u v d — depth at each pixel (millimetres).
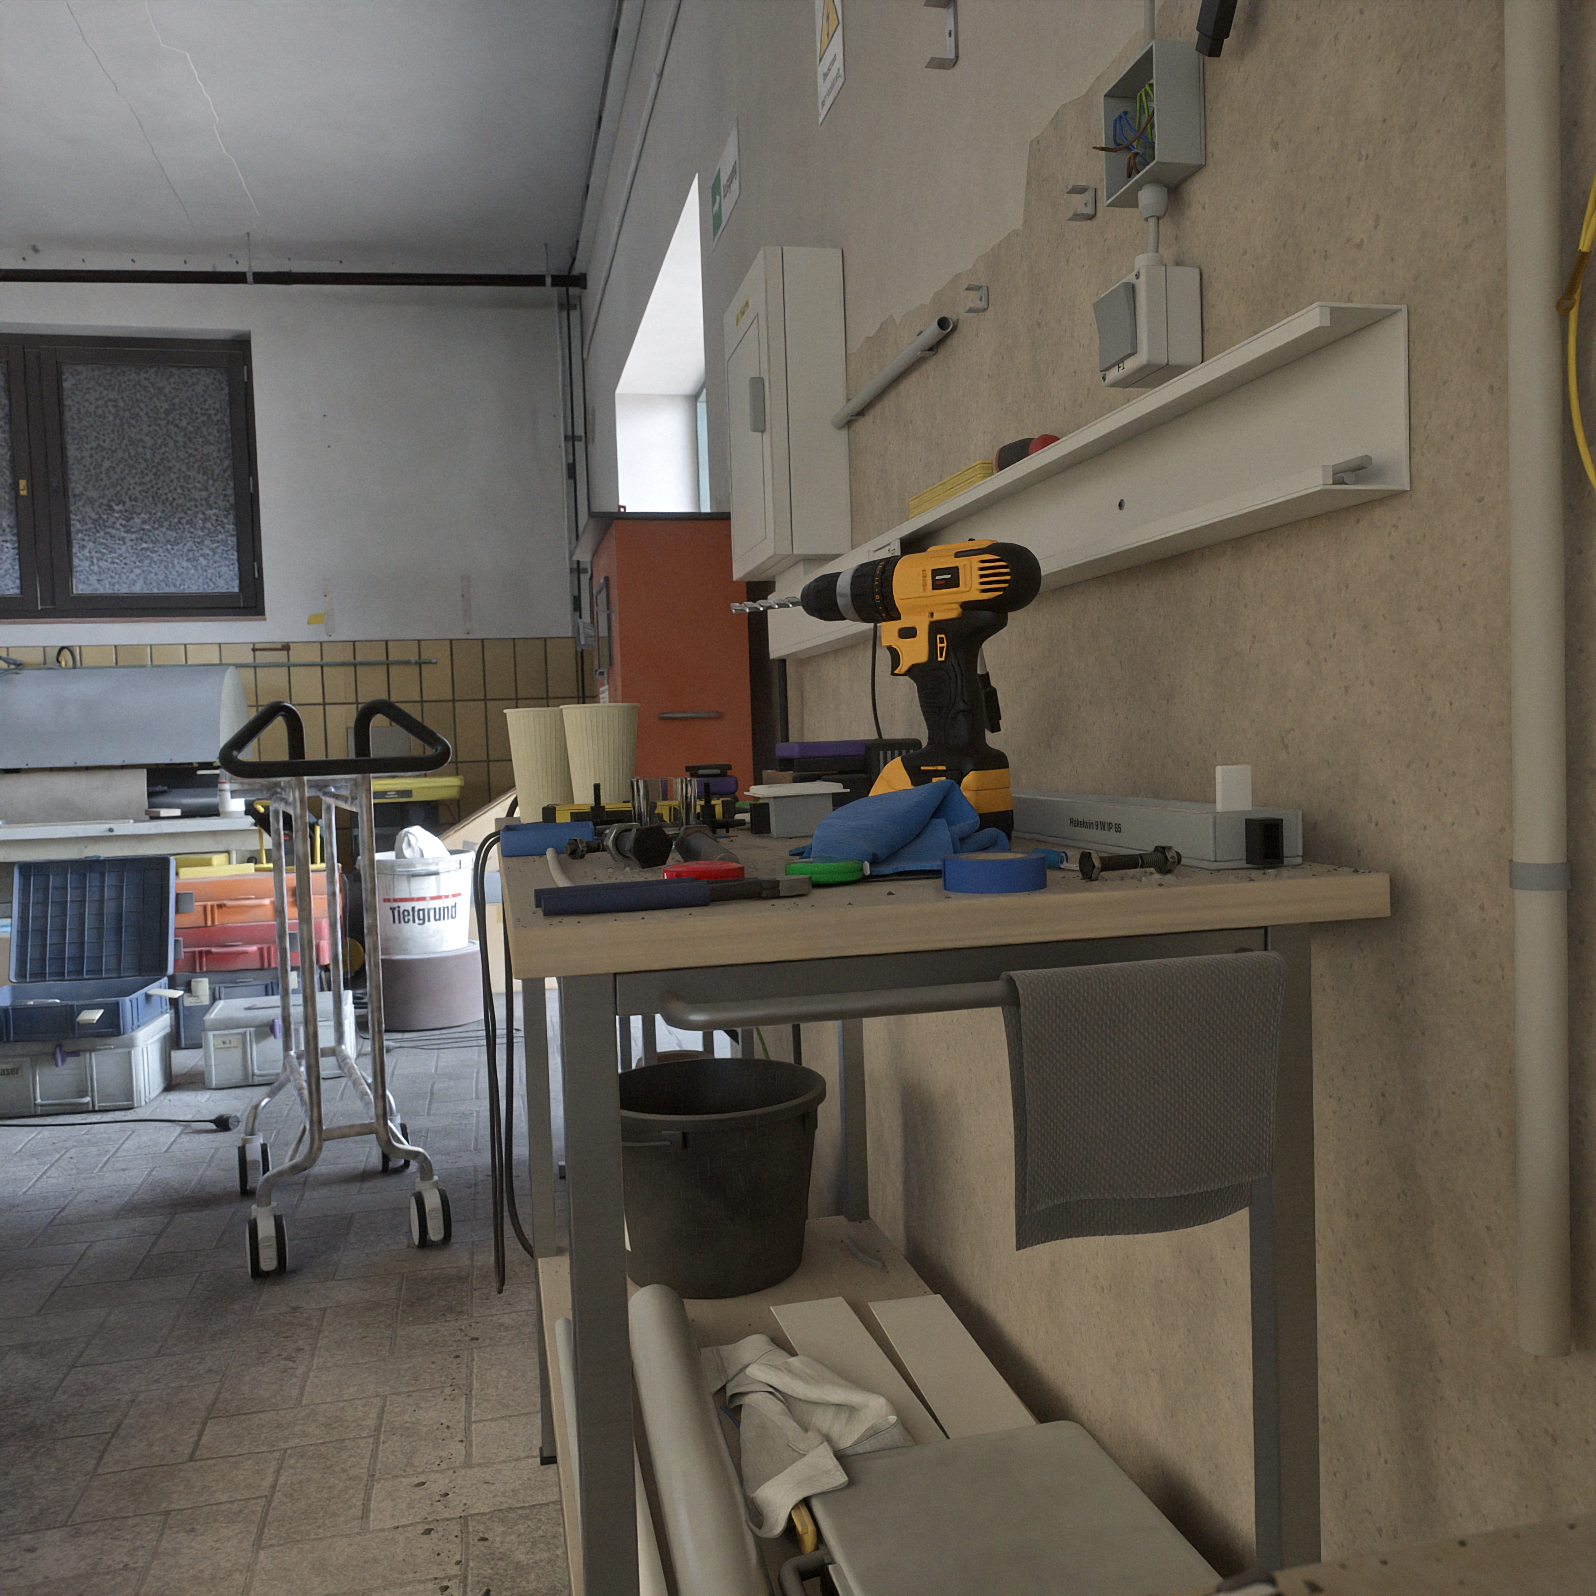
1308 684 941
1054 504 1329
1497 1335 789
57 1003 3665
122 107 4830
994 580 1082
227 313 6321
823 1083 1753
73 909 4081
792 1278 1721
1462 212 776
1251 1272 883
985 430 1509
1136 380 1093
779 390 2029
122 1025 3691
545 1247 1819
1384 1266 887
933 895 796
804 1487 1132
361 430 6473
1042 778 1397
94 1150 3375
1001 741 1503
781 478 2034
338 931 3180
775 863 1024
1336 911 823
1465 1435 819
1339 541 900
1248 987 746
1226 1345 1088
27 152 5160
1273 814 883
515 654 6661
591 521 2517
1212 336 1042
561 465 6689
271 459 6388
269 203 5715
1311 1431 867
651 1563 1092
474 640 6613
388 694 6535
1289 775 968
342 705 6486
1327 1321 952
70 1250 2690
